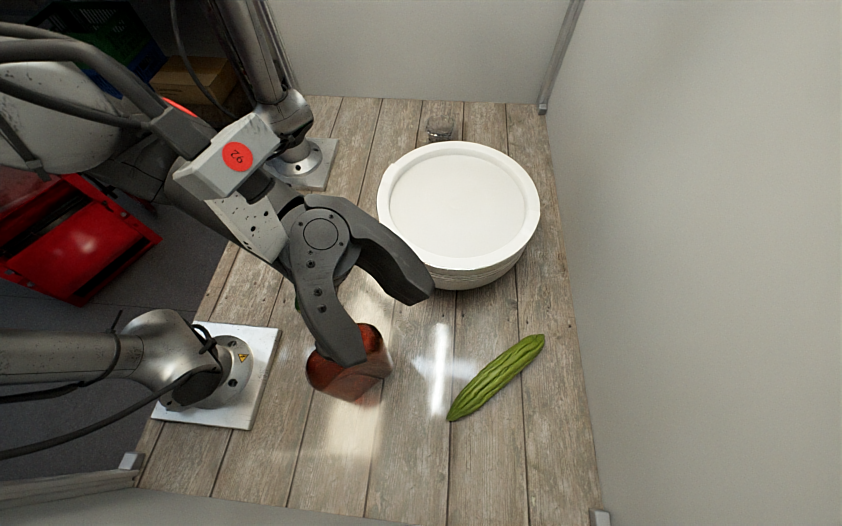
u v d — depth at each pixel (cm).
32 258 120.5
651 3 38.8
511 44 68.6
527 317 53.4
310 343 52.1
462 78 76.1
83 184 123.9
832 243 19.2
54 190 123.7
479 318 53.5
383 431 45.7
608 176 45.9
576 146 57.9
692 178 30.3
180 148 12.7
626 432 37.4
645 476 33.7
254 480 43.3
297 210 25.2
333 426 46.2
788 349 21.1
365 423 46.3
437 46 70.4
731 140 26.5
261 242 21.2
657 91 36.4
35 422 120.8
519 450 44.2
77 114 17.9
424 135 75.5
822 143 20.1
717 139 27.9
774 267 22.4
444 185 53.2
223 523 33.0
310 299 22.5
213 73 162.6
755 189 24.1
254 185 14.5
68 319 140.6
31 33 16.9
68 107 17.4
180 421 45.6
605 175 46.7
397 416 46.6
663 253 33.5
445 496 41.9
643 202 37.4
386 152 73.0
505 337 51.9
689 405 28.7
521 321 53.1
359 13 66.3
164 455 44.9
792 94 22.0
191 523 31.9
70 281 124.3
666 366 31.9
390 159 71.9
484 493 42.0
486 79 75.8
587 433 45.0
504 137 74.5
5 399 27.1
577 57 60.5
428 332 52.6
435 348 51.3
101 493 38.7
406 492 42.2
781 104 22.7
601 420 42.9
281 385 49.1
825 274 19.4
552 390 47.8
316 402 47.8
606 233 45.2
